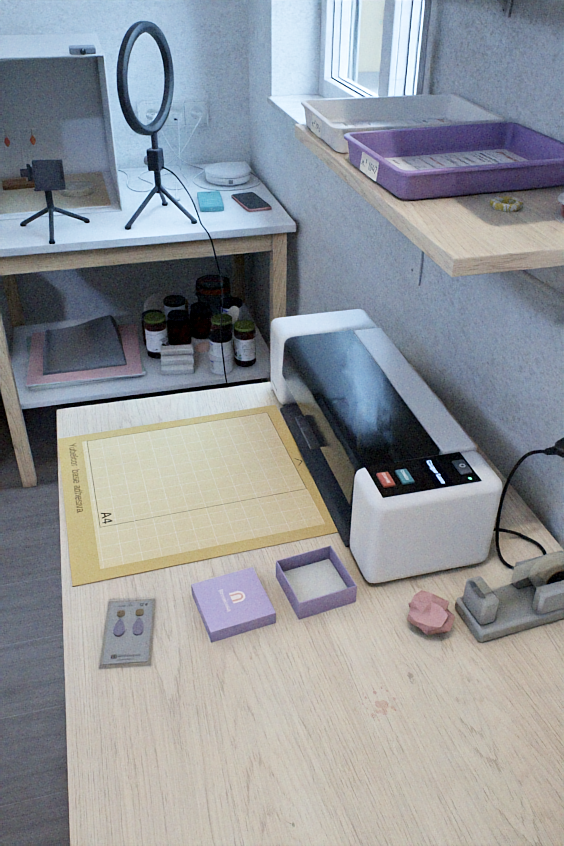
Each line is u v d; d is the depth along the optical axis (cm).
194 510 106.3
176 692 81.8
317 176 187.4
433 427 99.9
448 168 81.1
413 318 142.2
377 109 112.7
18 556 205.6
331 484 109.9
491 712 80.1
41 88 225.6
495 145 99.8
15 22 218.4
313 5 208.8
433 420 101.3
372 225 156.1
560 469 101.7
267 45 215.9
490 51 104.3
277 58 213.7
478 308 117.5
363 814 70.9
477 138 98.7
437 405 104.4
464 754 76.1
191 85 239.7
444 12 115.2
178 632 88.6
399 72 167.6
